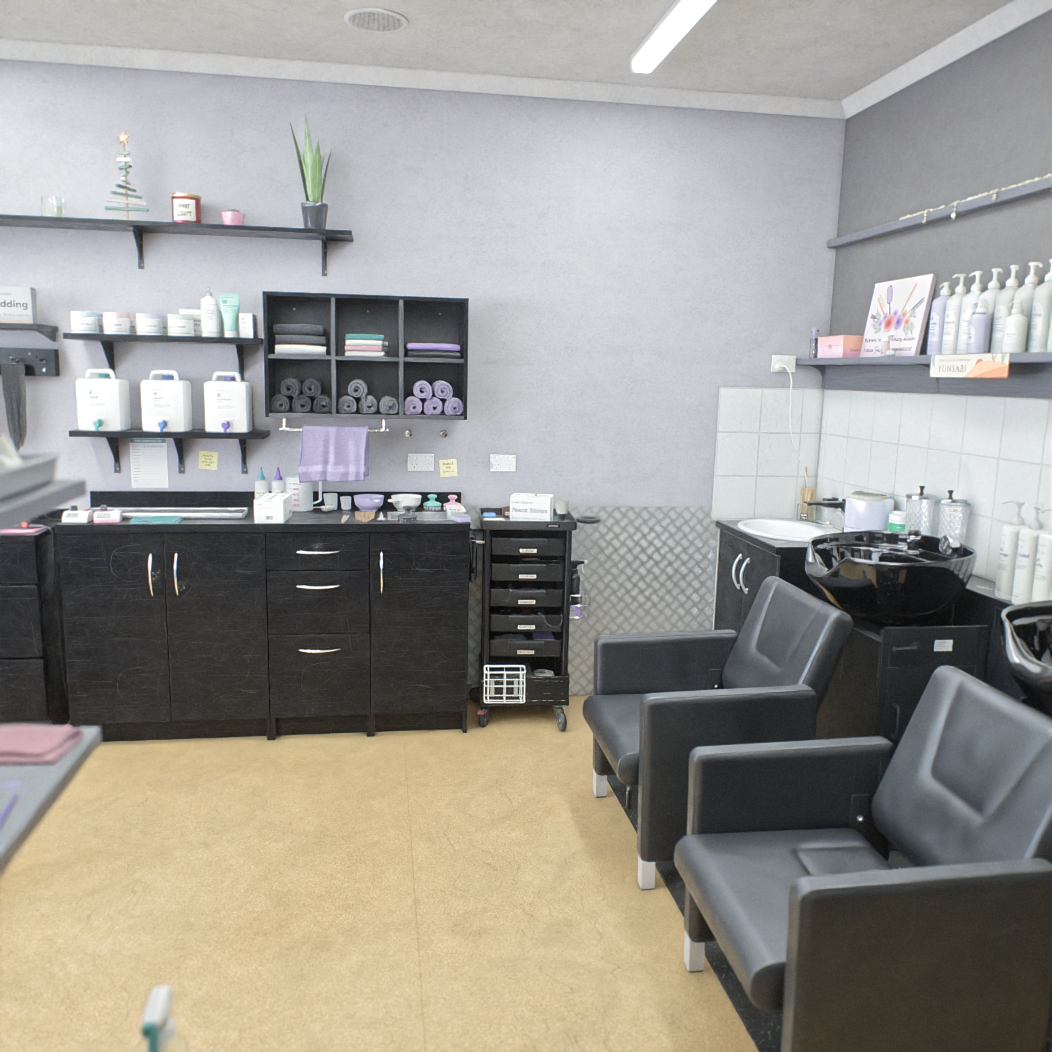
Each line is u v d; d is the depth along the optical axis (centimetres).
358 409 394.8
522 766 353.7
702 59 351.6
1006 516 302.5
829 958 166.5
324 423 394.5
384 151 379.3
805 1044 169.1
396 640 371.6
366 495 399.4
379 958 236.2
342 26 326.4
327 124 374.1
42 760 114.6
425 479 405.4
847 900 165.0
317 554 360.7
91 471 383.2
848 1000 168.6
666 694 263.0
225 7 311.6
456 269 391.9
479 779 341.5
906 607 278.2
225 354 383.4
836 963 166.8
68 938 241.3
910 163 357.5
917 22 310.4
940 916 168.1
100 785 329.3
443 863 282.5
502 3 302.8
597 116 390.0
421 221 386.3
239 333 382.8
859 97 387.5
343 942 242.4
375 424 397.9
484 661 388.2
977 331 296.8
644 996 224.1
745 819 226.3
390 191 382.3
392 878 273.5
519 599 385.9
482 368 400.8
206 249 375.2
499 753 365.3
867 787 229.3
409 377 395.8
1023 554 273.9
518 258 395.1
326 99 372.4
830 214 412.9
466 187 386.7
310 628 365.3
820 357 402.1
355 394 370.7
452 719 388.5
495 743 375.0
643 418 415.9
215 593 357.2
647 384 413.4
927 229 346.6
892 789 221.1
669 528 426.6
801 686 269.5
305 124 358.9
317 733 380.4
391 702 375.8
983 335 296.5
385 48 347.7
